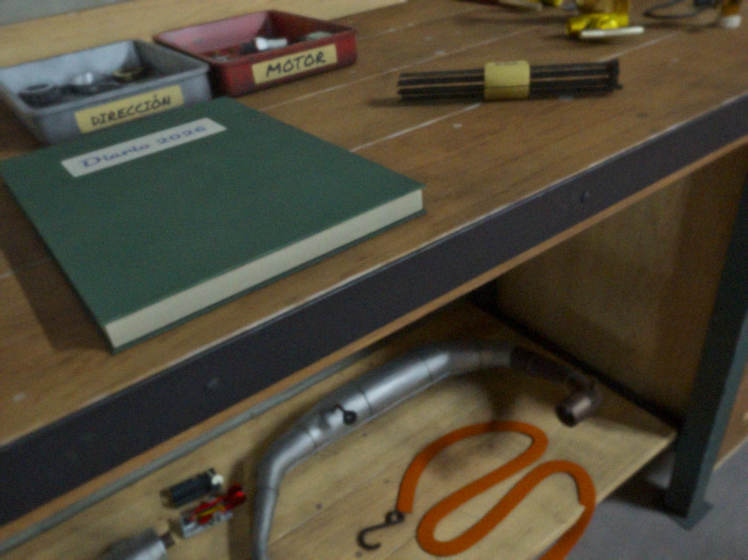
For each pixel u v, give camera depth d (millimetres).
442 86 596
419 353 1216
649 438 1094
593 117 537
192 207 414
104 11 793
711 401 1020
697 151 536
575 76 573
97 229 400
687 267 1016
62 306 367
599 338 1244
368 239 399
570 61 680
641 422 1125
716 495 1214
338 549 973
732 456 1285
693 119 514
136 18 818
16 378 316
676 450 1132
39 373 317
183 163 481
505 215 418
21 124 678
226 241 371
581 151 481
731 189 906
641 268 1093
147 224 400
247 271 356
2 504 287
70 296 376
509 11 917
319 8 962
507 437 1126
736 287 905
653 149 493
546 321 1355
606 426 1125
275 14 878
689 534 1152
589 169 455
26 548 1027
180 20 851
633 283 1120
